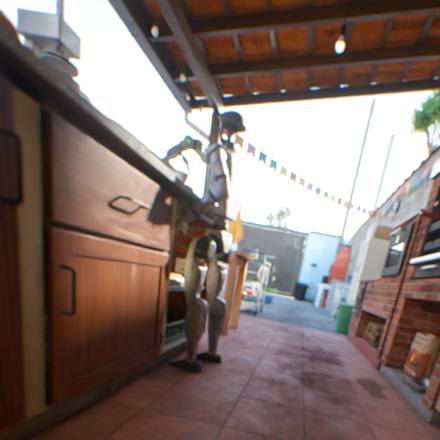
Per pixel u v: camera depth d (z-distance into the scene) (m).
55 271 0.733
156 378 1.442
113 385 1.215
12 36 0.509
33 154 0.638
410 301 2.218
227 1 2.419
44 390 0.802
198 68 2.837
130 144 0.865
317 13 2.493
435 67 3.306
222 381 1.574
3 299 0.619
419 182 4.157
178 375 1.536
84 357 0.912
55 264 0.729
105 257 0.903
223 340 2.498
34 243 0.683
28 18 1.075
